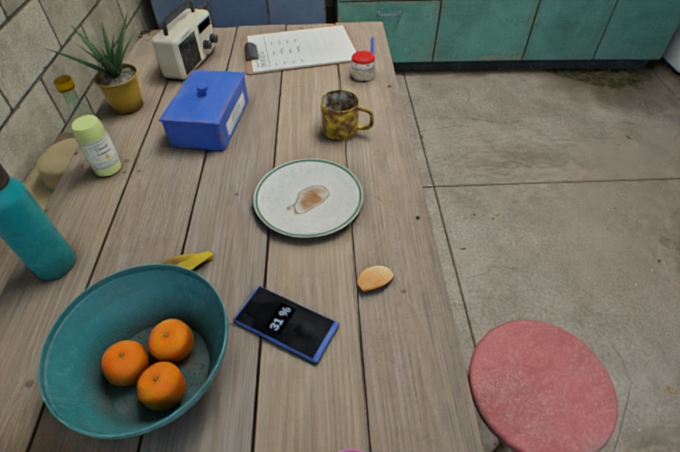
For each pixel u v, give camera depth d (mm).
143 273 641
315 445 566
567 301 1542
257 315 681
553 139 2140
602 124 2220
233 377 626
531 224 1780
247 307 690
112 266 757
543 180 1949
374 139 977
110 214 836
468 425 580
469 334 1465
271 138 983
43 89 1462
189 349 630
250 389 615
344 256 767
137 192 876
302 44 1258
